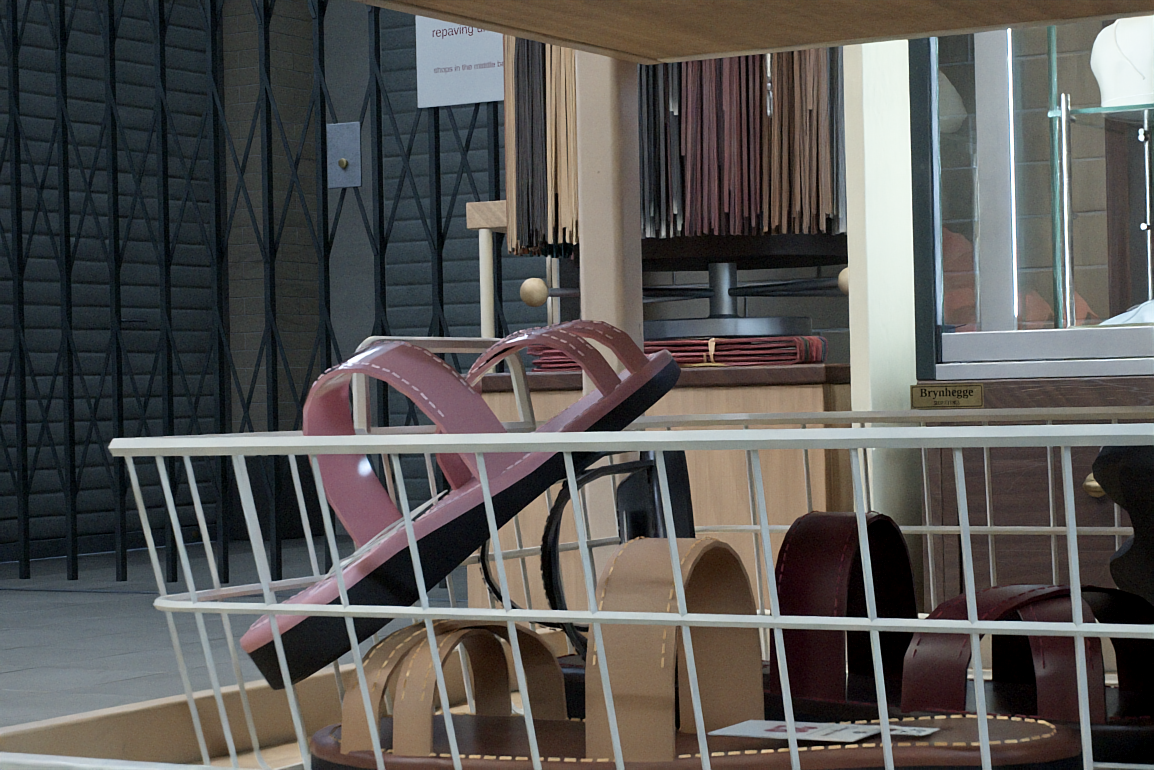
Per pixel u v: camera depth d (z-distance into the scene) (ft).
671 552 2.209
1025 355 7.280
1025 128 9.719
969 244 9.839
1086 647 2.588
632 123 3.897
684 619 2.213
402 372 2.751
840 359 10.118
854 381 7.591
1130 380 7.106
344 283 29.968
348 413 2.885
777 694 2.810
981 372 7.329
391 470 29.541
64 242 21.824
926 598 7.428
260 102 20.750
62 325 21.843
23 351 22.145
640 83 8.621
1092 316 9.592
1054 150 8.257
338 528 30.045
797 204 8.600
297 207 29.598
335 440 2.358
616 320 3.860
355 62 29.859
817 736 2.336
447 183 29.113
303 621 2.484
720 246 8.801
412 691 2.450
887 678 2.964
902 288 7.810
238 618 18.732
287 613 2.423
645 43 3.708
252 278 29.183
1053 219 8.432
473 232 28.942
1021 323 9.742
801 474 8.411
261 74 20.742
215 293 21.002
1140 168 9.249
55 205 26.872
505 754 2.432
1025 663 2.895
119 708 2.779
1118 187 9.362
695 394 8.608
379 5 3.270
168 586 22.179
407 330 29.421
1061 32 9.643
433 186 19.904
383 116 29.569
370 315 29.784
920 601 7.884
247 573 23.628
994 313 7.466
